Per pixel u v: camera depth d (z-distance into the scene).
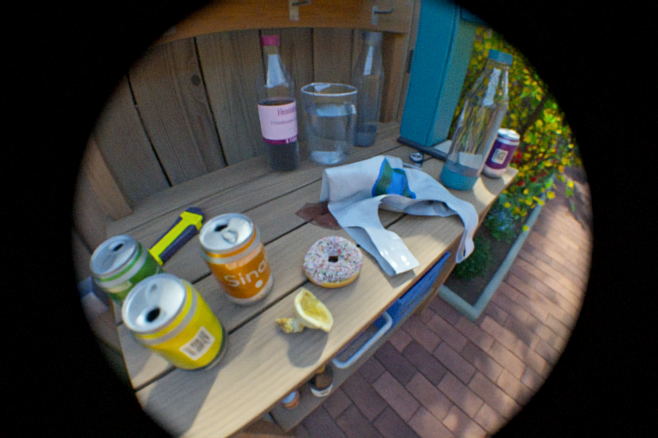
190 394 0.215
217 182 0.511
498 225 1.536
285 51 0.522
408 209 0.444
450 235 0.397
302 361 0.247
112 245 0.218
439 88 0.522
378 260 0.345
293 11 0.398
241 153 0.605
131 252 0.208
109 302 0.522
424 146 0.631
